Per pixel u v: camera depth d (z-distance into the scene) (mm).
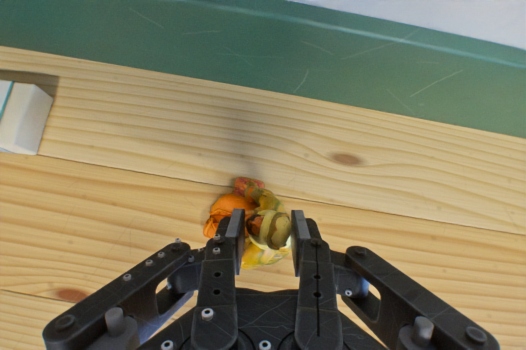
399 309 93
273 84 252
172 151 247
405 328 89
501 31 177
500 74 191
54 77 256
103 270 220
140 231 229
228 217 163
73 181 235
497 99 219
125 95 256
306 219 161
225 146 251
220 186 243
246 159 250
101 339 84
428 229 247
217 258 114
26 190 230
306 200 245
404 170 258
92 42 231
